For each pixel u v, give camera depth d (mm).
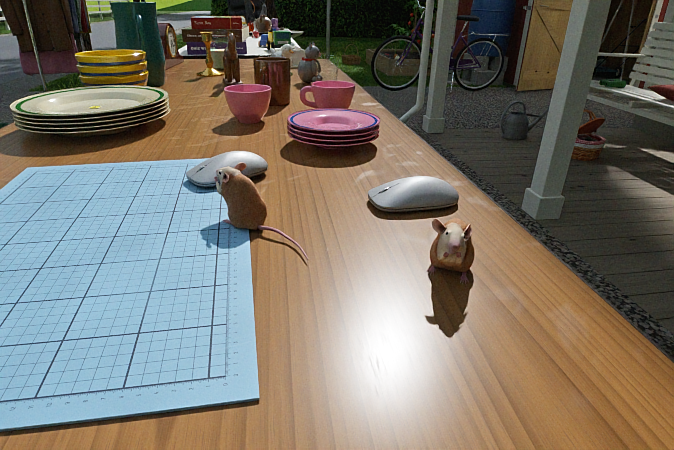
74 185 532
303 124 671
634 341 304
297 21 13858
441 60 3375
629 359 288
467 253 356
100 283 349
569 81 1891
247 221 429
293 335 305
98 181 545
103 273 362
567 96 1918
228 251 399
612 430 238
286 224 456
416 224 463
